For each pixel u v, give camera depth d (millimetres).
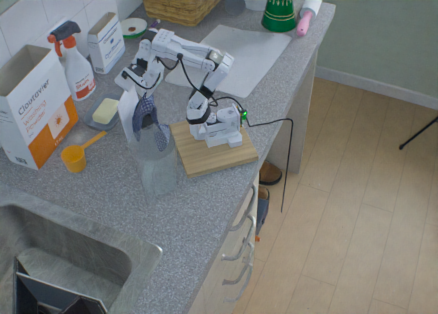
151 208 1014
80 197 1038
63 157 1077
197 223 986
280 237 1997
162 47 920
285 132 2057
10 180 1075
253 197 1160
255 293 1830
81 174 1082
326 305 1784
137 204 1022
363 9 2277
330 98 2567
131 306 862
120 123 1190
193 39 1423
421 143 2331
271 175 2152
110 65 1330
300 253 1942
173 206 1016
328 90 2611
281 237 1997
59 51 1119
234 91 1257
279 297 1815
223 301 1406
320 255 1932
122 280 1051
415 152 2292
